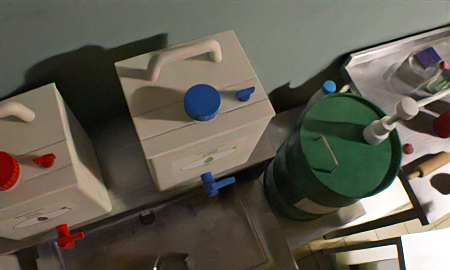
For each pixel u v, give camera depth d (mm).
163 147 541
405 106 718
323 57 1076
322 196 890
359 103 922
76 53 612
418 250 1070
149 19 612
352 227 1468
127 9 566
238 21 727
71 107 770
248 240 1016
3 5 441
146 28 632
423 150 1059
